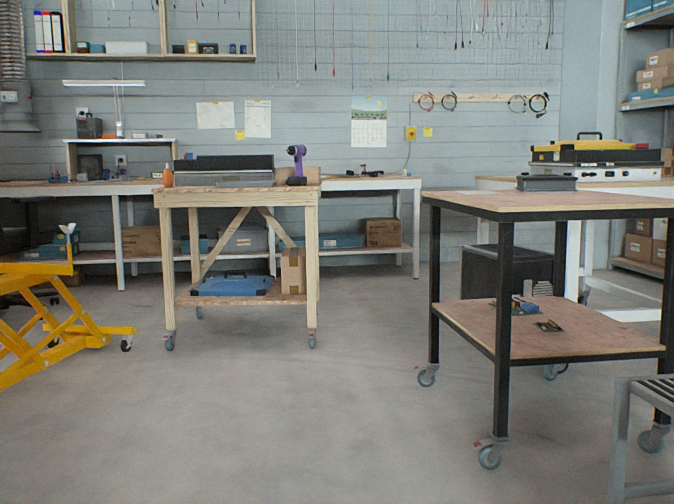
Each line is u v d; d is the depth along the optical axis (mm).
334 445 2067
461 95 5326
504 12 5290
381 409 2354
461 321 2213
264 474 1885
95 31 4879
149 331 3455
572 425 2193
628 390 1296
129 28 4910
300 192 2973
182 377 2726
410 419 2262
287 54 5100
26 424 2265
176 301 3111
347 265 5432
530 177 2258
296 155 3050
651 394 1221
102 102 4963
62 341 3289
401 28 5193
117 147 5031
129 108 4998
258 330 3445
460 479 1841
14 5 4420
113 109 4983
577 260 2615
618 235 5088
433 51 5258
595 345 1918
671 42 4860
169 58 4896
